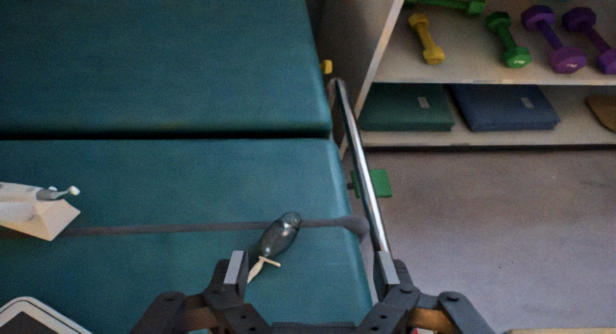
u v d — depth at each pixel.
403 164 1.531
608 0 1.523
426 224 1.396
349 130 0.862
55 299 0.562
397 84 1.513
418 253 1.332
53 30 0.859
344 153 1.531
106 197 0.656
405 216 1.405
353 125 0.868
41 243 0.603
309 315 0.585
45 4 0.903
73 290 0.571
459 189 1.493
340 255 0.642
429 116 1.442
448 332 0.219
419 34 1.250
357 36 1.194
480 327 0.198
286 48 0.904
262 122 0.782
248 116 0.782
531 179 1.554
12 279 0.571
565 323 1.251
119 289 0.578
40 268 0.583
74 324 0.524
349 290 0.612
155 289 0.583
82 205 0.644
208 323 0.220
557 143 1.527
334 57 1.440
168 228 0.635
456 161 1.566
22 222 0.595
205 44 0.884
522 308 1.264
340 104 0.907
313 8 1.582
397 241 1.348
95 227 0.625
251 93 0.817
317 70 0.881
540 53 1.296
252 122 0.779
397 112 1.435
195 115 0.770
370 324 0.191
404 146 1.540
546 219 1.459
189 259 0.613
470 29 1.329
